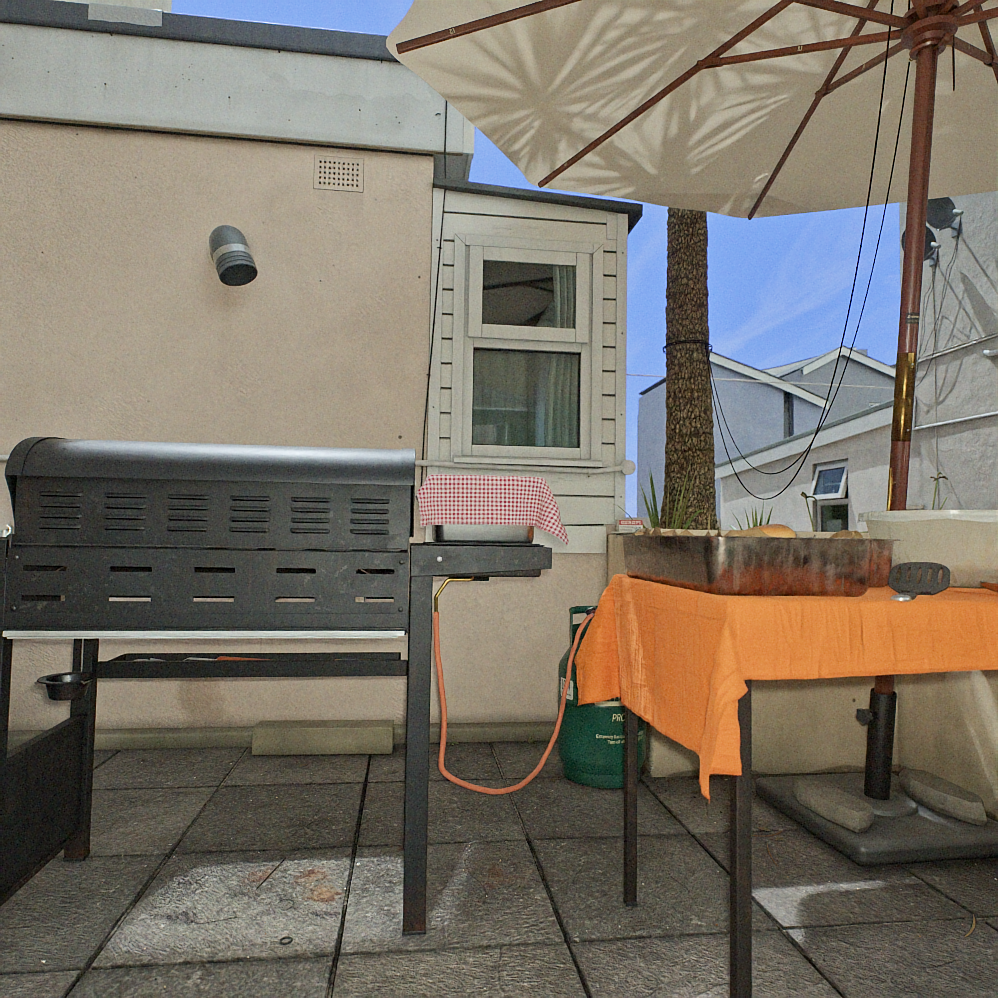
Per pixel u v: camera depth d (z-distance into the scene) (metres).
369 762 2.491
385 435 2.846
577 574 2.919
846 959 1.360
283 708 2.745
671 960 1.347
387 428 2.849
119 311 2.739
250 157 2.831
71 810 1.668
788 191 3.038
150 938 1.391
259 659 1.870
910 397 1.881
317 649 2.772
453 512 1.515
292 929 1.431
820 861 1.774
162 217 2.776
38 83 2.698
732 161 2.827
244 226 2.815
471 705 2.838
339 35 2.828
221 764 2.431
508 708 2.857
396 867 1.704
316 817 1.994
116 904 1.514
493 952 1.363
